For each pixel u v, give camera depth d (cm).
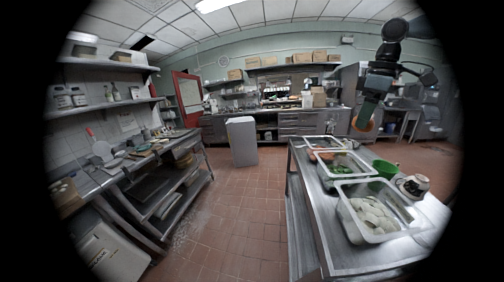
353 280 21.3
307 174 41.8
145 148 68.8
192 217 100.7
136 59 93.8
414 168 102.6
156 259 57.8
